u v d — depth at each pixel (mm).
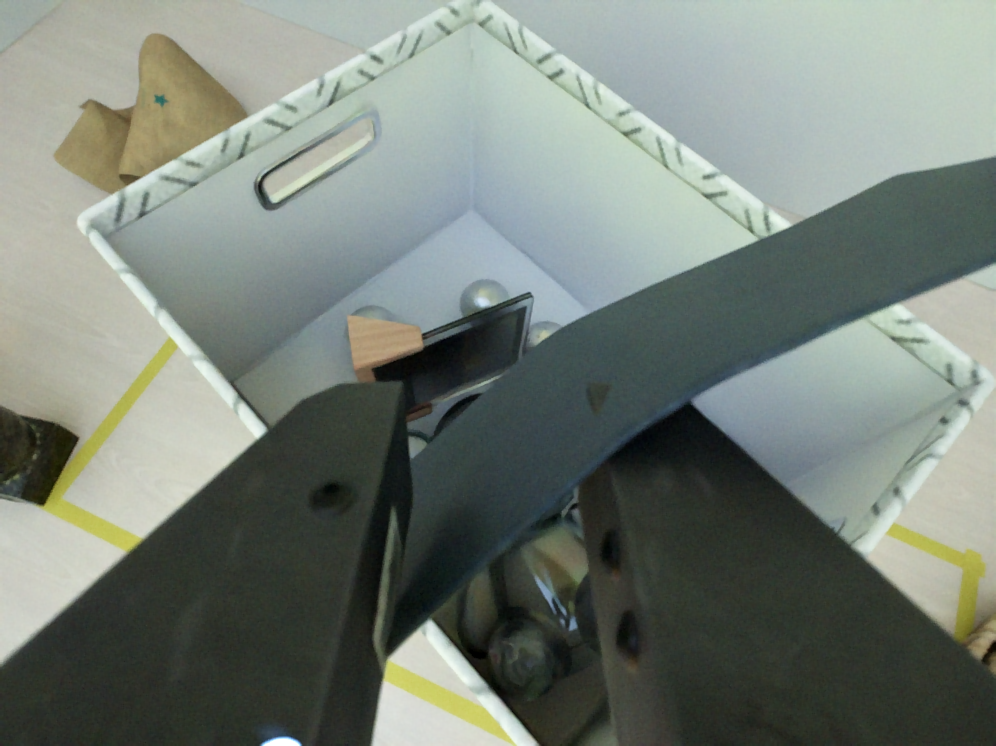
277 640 60
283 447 85
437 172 506
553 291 549
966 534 485
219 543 70
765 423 461
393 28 629
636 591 66
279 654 58
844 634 61
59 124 608
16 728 53
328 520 73
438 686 423
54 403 491
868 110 493
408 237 546
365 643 71
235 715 53
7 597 432
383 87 400
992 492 500
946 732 53
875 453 361
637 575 67
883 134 504
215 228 381
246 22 680
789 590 65
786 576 67
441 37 405
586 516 102
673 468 82
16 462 422
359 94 390
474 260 559
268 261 437
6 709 54
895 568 471
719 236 375
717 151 585
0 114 609
